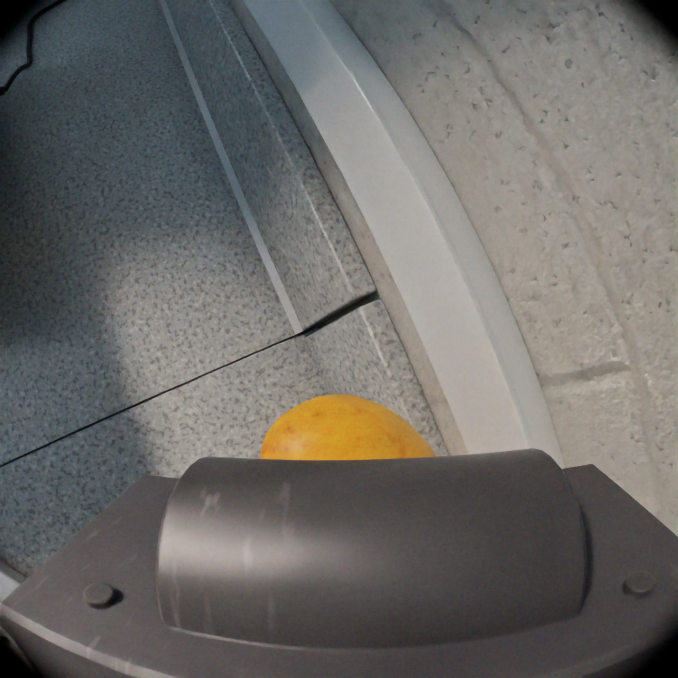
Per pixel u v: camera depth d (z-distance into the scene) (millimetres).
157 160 289
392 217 175
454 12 123
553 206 133
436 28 134
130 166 278
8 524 185
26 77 237
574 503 50
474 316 157
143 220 276
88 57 270
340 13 171
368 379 258
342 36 164
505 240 159
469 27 122
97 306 250
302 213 249
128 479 237
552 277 146
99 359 245
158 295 272
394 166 161
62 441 221
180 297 279
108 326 252
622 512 67
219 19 239
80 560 58
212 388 277
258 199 293
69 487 216
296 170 238
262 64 245
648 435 125
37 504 201
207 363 279
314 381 312
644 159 94
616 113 95
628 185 104
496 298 165
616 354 131
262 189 281
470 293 156
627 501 71
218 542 51
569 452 165
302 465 67
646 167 95
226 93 273
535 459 62
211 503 56
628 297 119
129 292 263
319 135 233
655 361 116
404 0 137
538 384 167
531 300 159
